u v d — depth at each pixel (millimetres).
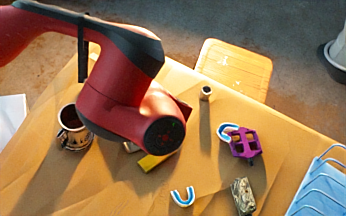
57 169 1200
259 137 1353
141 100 687
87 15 681
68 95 1325
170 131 657
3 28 621
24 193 1149
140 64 641
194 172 1260
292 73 2671
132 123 652
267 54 2716
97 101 653
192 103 1378
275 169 1304
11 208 1121
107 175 1215
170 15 2756
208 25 2762
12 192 1144
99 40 646
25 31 631
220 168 1279
